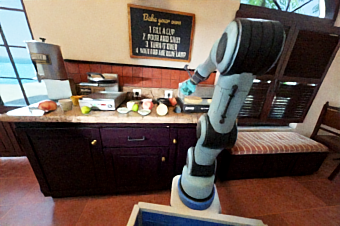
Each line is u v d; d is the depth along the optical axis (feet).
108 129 3.040
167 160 3.650
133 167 3.585
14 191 3.945
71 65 3.946
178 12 3.799
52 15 3.477
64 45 3.762
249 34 0.714
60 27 3.596
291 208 4.070
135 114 3.110
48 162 3.152
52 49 3.004
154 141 3.349
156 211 1.706
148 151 3.442
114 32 3.818
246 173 4.822
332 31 4.634
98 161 3.332
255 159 4.605
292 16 4.634
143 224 1.859
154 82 4.496
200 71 1.976
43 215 3.392
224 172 4.716
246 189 4.626
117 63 4.078
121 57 4.091
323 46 4.816
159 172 3.814
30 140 2.890
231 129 1.181
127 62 4.169
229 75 0.942
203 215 1.674
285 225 3.587
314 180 5.284
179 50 4.213
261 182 4.983
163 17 3.813
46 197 3.843
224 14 4.054
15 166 4.857
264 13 4.465
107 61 4.076
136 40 3.934
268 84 5.119
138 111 3.120
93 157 3.299
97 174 3.518
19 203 3.630
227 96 0.977
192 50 4.315
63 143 3.023
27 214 3.387
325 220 3.794
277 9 4.477
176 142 3.356
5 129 4.813
